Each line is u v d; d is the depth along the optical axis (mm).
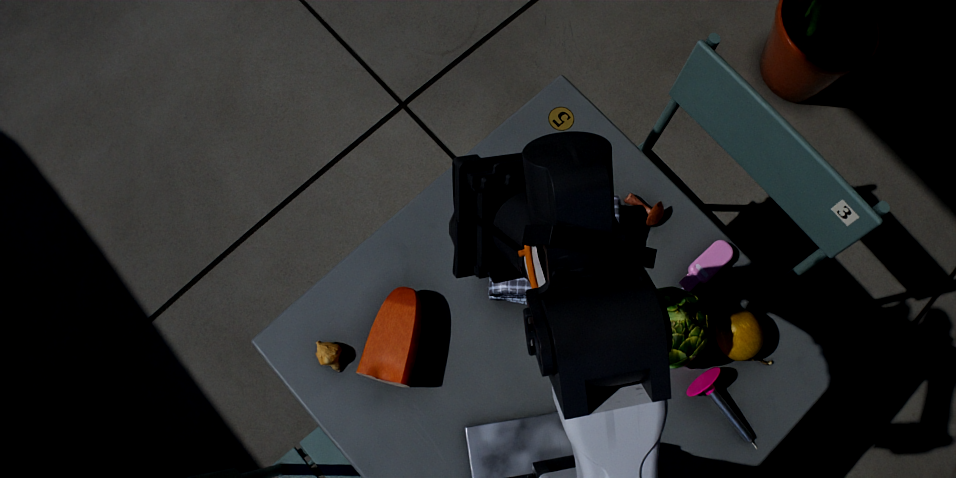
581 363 435
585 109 1123
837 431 1726
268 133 1898
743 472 985
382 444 985
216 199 1847
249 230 1829
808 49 1740
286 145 1890
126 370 1724
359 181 1869
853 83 1983
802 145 1038
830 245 1122
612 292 452
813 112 1954
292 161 1879
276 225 1833
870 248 1854
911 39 1815
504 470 968
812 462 1705
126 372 1723
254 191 1855
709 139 1923
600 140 485
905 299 1820
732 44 2003
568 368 435
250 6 2001
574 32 1997
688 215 1082
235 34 1976
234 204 1844
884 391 1754
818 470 1700
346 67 1954
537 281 516
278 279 1796
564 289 480
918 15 1740
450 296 1042
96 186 1849
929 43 1773
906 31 1811
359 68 1954
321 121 1910
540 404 1005
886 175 1911
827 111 1957
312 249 1818
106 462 1663
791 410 1009
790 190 1119
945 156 1933
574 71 1965
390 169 1879
